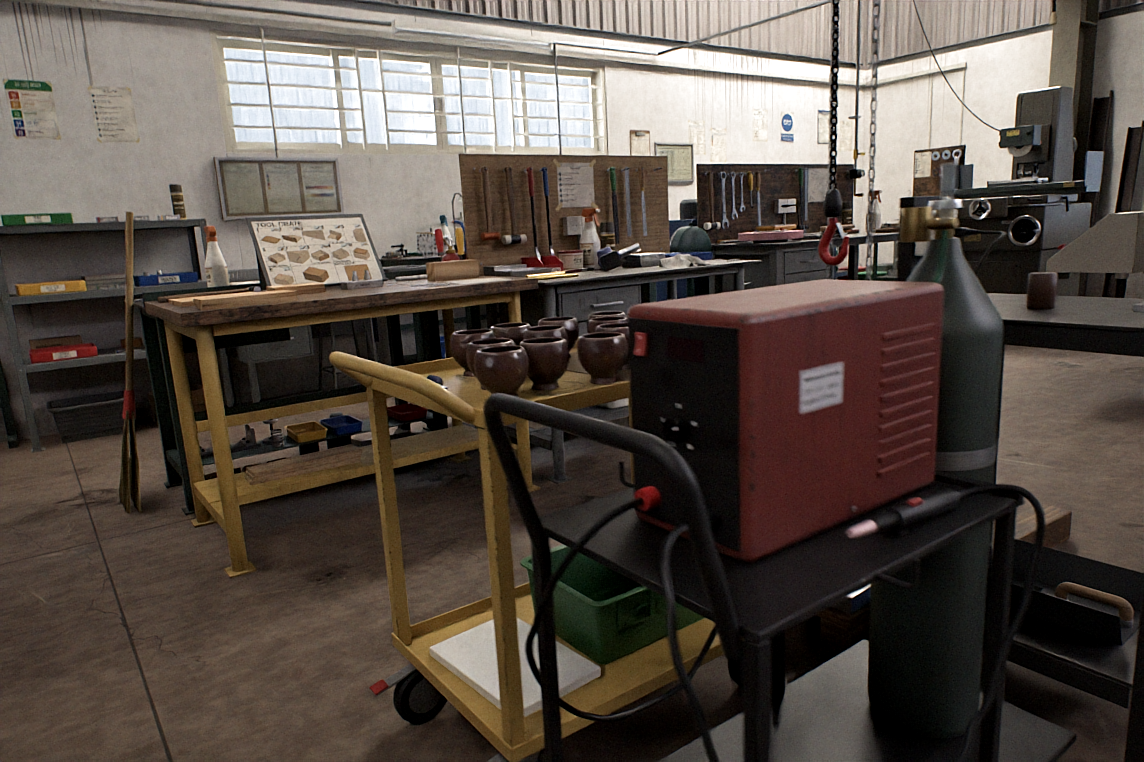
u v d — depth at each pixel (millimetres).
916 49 7893
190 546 2616
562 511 1069
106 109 4292
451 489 3050
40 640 2034
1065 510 2290
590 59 6144
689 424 896
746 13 7305
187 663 1882
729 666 1631
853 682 1454
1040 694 1587
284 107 4855
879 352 959
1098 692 1325
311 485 2748
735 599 796
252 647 1940
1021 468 2934
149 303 2597
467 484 3100
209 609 2155
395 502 1538
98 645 1992
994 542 1037
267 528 2742
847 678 1467
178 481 3300
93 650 1968
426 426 4068
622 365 1366
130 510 3010
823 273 4364
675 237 4145
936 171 6675
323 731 1594
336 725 1611
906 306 980
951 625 1237
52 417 4345
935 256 1182
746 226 4700
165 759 1534
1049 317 1335
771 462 863
